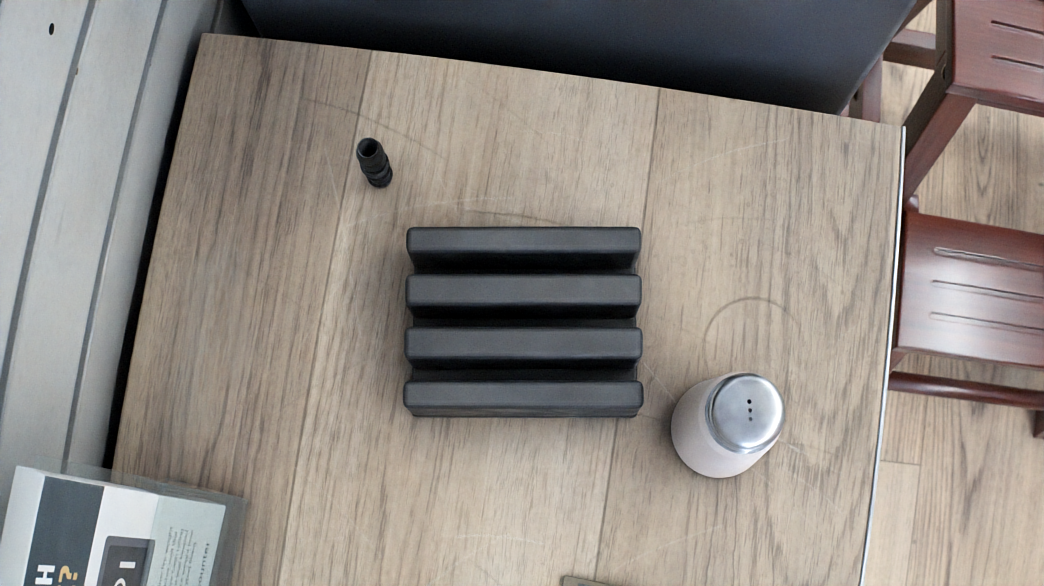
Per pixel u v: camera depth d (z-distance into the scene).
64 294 0.619
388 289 0.709
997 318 1.277
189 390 0.699
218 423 0.695
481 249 0.655
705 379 0.695
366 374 0.699
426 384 0.641
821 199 0.714
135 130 0.691
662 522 0.679
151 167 0.728
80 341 0.651
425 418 0.693
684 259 0.709
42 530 0.482
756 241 0.710
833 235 0.710
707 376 0.695
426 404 0.639
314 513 0.684
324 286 0.710
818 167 0.718
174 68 0.740
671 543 0.676
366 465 0.689
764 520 0.678
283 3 0.763
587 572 0.674
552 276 0.651
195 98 0.736
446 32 0.777
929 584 1.514
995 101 1.032
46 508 0.484
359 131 0.729
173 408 0.697
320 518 0.683
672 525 0.678
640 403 0.637
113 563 0.552
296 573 0.677
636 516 0.680
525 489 0.684
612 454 0.687
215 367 0.702
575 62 0.796
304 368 0.701
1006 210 1.613
